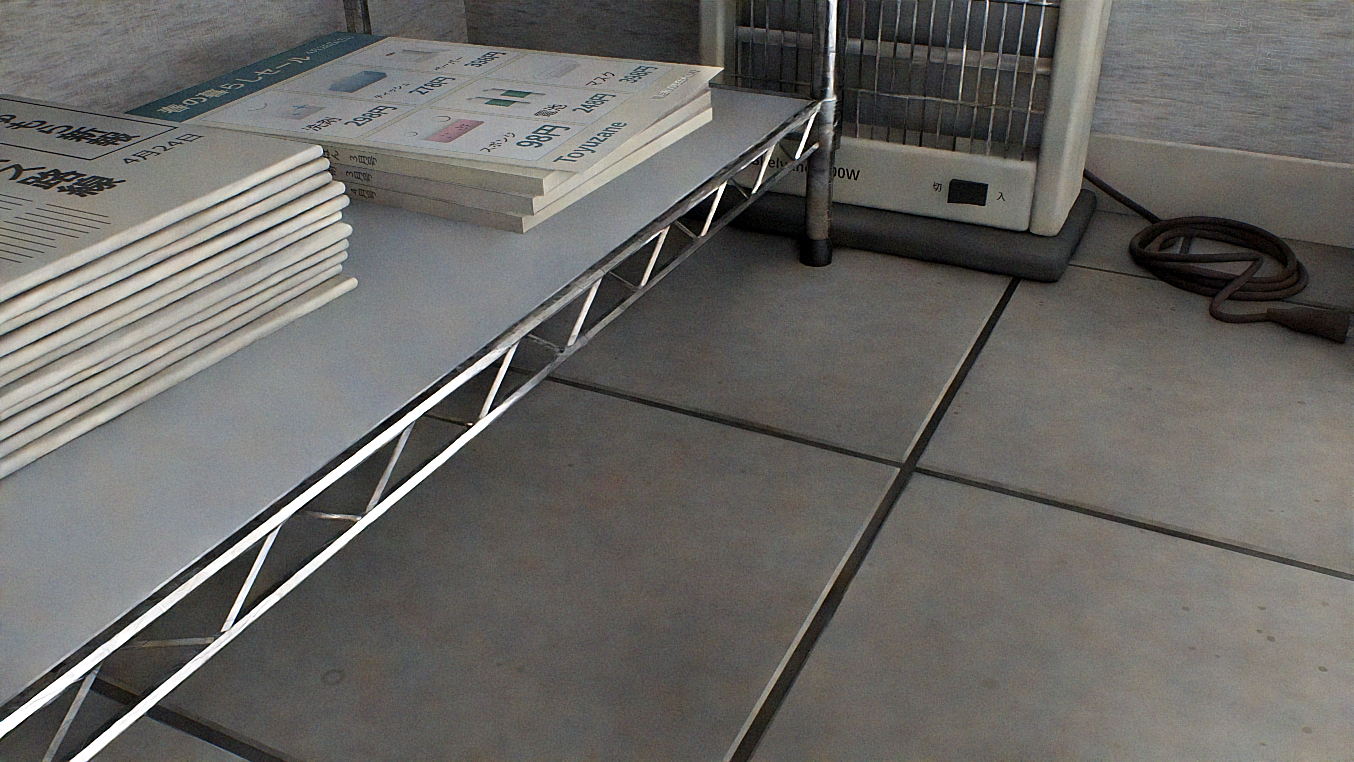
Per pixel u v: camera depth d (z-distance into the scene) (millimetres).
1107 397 678
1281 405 669
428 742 457
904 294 800
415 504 594
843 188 876
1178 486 601
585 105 685
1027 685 480
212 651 372
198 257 458
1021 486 602
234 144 514
